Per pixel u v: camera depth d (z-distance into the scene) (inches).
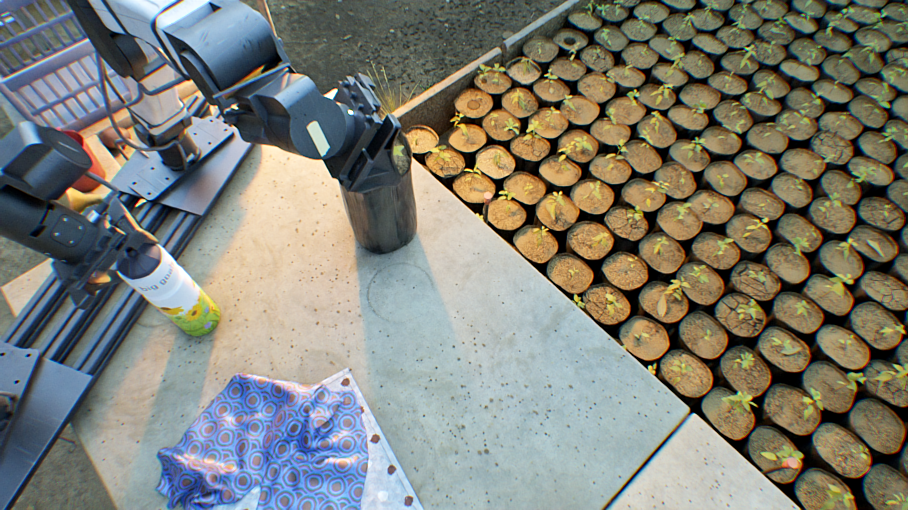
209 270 37.15
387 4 98.83
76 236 24.03
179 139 37.52
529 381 33.28
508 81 78.05
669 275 63.46
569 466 30.83
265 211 39.56
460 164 70.20
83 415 32.27
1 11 58.12
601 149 72.58
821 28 84.64
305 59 91.36
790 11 86.69
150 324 35.18
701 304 60.32
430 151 71.11
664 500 29.96
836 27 83.08
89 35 25.31
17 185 21.26
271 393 32.40
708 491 30.18
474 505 29.83
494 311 35.60
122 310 34.58
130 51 25.46
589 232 64.92
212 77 19.25
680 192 68.36
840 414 56.71
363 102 23.31
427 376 33.45
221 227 38.88
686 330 58.94
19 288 36.49
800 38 83.04
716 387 55.63
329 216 39.33
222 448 30.98
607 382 33.23
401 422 32.07
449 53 91.88
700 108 71.81
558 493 30.13
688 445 31.41
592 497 30.02
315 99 19.04
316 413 31.40
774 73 78.50
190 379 33.37
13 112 61.19
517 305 35.81
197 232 38.67
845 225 65.40
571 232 65.06
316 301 35.98
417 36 94.21
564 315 35.44
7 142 21.12
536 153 70.95
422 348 34.35
